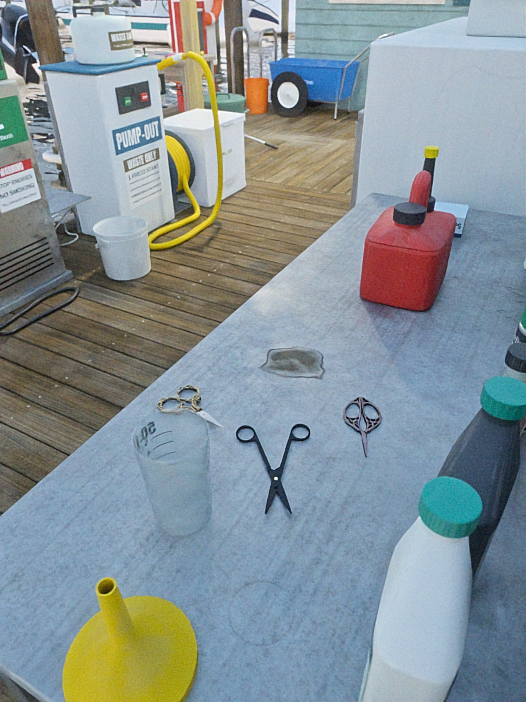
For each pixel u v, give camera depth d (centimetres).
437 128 141.6
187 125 366.6
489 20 144.0
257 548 57.9
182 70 432.4
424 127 143.1
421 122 142.8
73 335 252.5
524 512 61.4
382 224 97.5
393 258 94.0
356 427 72.6
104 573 55.7
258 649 49.2
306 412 75.8
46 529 60.2
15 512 62.2
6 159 246.5
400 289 96.7
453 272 110.9
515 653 48.7
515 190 140.2
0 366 232.3
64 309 271.6
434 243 91.8
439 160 145.6
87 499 63.6
